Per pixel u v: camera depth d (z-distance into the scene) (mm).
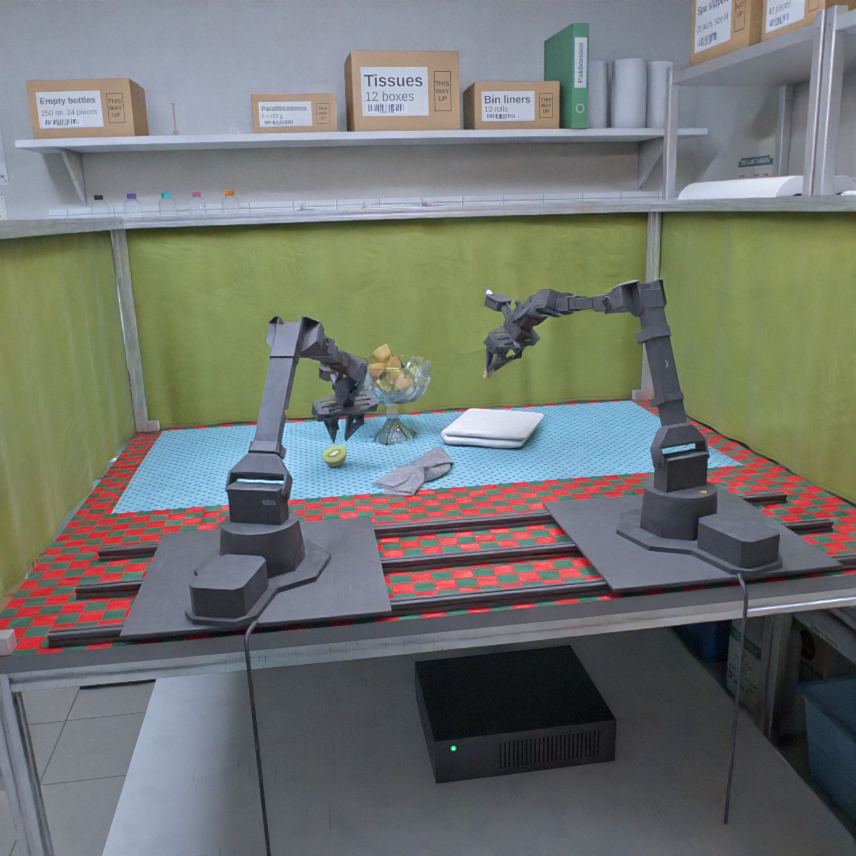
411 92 2536
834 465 1637
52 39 2555
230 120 2707
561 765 1851
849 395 1580
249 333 2296
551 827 1674
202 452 2067
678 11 2860
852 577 1293
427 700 1938
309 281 2282
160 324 2256
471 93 2637
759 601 1290
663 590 1257
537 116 2626
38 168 2644
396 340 2359
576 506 1547
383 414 2400
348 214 2220
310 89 2724
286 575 1268
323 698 2151
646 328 1389
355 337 2340
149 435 2247
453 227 2307
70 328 1752
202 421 2332
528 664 2078
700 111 2934
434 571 1349
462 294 2356
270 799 1780
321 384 2362
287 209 2802
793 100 2393
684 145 2987
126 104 2412
